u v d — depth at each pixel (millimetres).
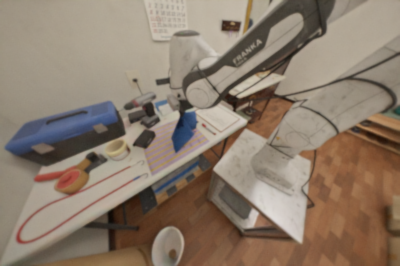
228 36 965
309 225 836
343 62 1600
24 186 447
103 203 391
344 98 216
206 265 694
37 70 470
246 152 609
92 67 573
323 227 823
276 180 465
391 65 167
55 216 358
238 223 758
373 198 959
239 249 748
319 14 114
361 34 1384
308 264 684
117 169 493
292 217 386
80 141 524
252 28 141
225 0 778
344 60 1585
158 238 653
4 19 363
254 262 700
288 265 685
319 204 942
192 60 260
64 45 478
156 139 635
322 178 1117
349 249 725
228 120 765
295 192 449
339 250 724
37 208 374
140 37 621
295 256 714
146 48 667
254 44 144
